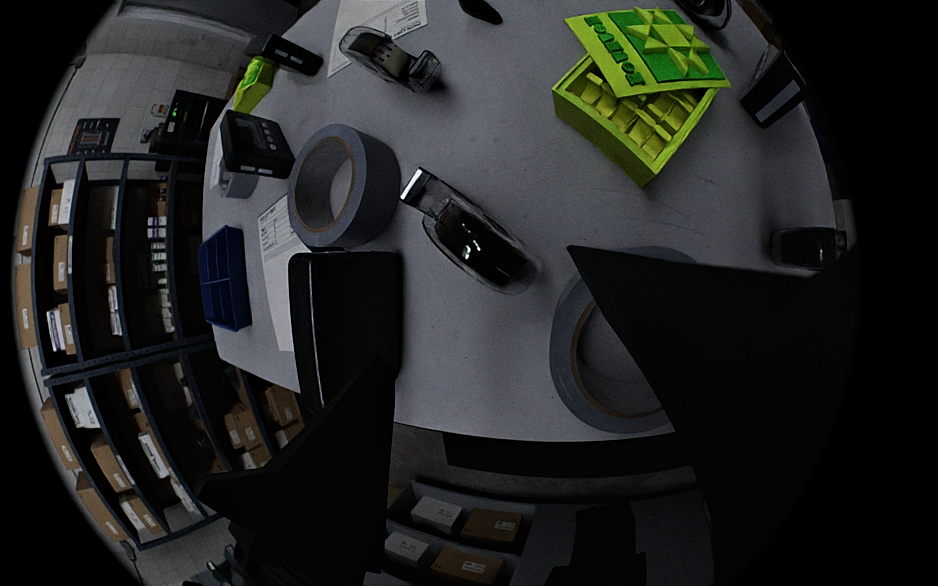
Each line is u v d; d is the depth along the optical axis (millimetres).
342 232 193
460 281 201
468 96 181
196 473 945
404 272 223
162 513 518
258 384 1661
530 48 150
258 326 373
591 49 103
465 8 157
